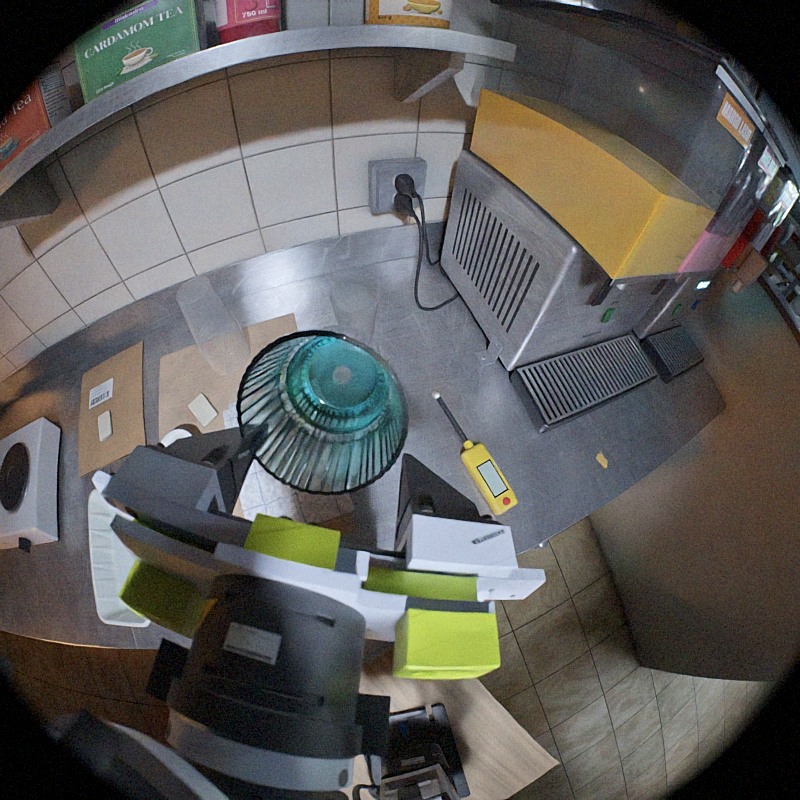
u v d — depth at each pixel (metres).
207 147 0.354
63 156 0.212
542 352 0.539
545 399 0.556
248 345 0.582
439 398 0.536
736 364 0.532
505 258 0.459
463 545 0.117
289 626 0.073
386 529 0.452
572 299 0.417
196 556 0.088
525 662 1.019
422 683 0.337
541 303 0.418
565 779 0.644
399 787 0.196
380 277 0.683
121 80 0.129
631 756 0.633
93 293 0.452
